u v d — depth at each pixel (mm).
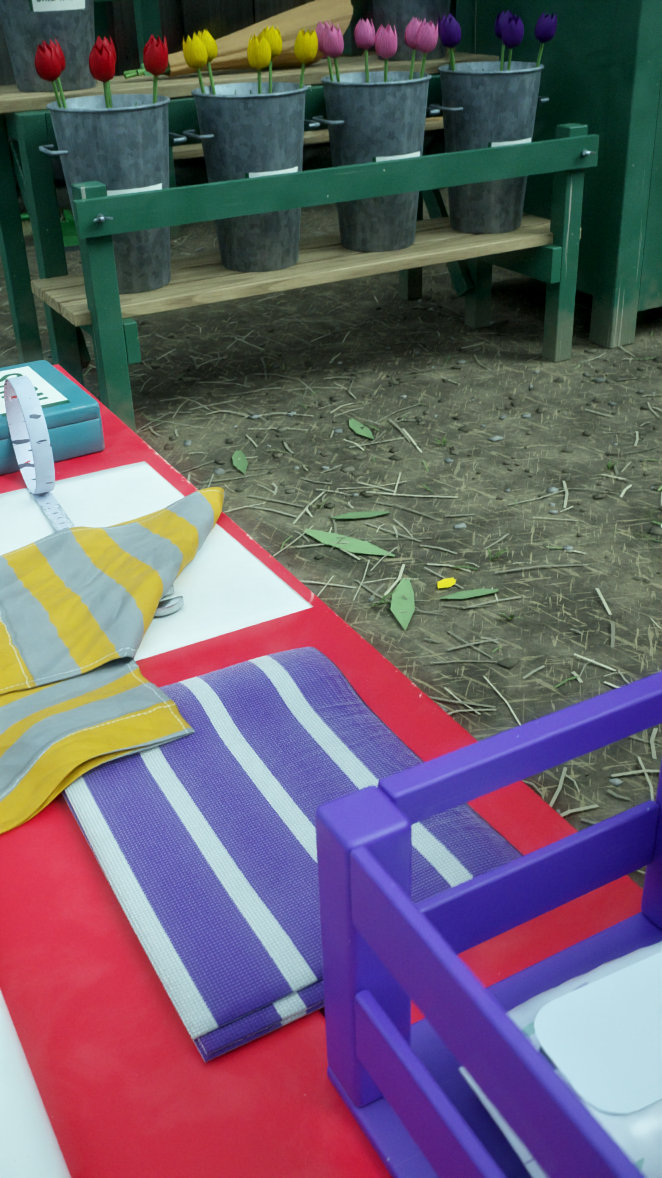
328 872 333
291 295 2901
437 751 544
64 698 584
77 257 3335
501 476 1888
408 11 2301
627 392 2214
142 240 1928
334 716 562
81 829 495
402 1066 321
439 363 2400
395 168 1991
